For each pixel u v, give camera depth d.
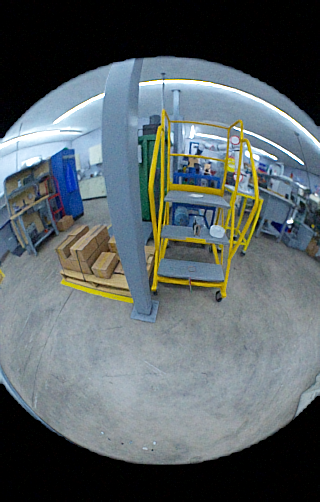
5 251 1.549
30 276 1.173
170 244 1.714
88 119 1.555
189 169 1.101
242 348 0.711
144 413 0.379
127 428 0.248
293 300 0.946
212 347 0.756
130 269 0.627
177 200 0.932
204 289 1.166
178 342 0.804
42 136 1.026
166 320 0.941
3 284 0.920
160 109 1.840
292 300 0.949
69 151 1.548
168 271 1.014
